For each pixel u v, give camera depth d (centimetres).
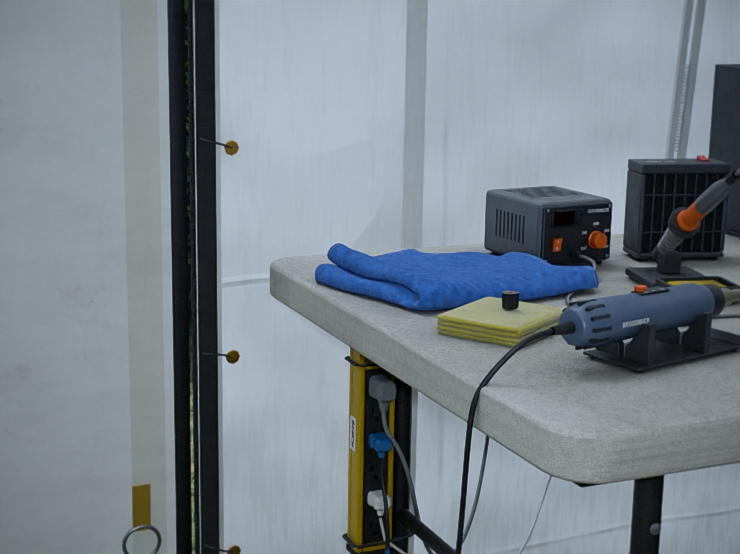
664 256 156.4
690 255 171.5
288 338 179.8
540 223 162.7
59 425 169.0
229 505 181.5
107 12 160.7
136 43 162.9
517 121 187.5
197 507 179.2
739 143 187.6
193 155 168.7
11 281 162.7
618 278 160.4
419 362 126.4
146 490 175.0
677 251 157.4
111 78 162.6
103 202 165.4
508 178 188.8
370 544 169.9
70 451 170.3
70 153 162.4
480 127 185.2
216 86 168.2
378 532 170.3
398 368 131.1
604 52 191.1
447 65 181.1
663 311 122.0
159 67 164.7
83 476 171.7
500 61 184.4
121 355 170.5
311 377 182.4
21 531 169.9
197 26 164.7
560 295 150.7
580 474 103.8
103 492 173.3
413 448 191.6
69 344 167.3
